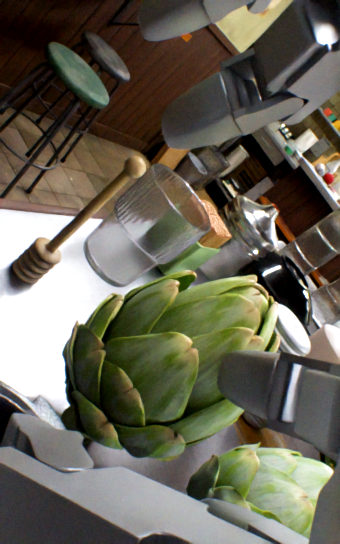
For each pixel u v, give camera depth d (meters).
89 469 0.085
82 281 0.347
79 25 2.271
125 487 0.080
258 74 0.177
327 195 2.621
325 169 2.943
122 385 0.191
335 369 0.139
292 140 4.327
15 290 0.287
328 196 2.619
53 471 0.079
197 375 0.196
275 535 0.149
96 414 0.200
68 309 0.315
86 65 1.795
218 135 0.187
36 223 0.345
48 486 0.073
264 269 0.599
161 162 3.678
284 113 0.179
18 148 2.256
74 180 2.508
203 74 3.204
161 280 0.225
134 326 0.204
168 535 0.066
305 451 0.470
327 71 0.160
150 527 0.066
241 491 0.230
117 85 2.286
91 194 2.565
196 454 0.329
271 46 0.163
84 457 0.090
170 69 2.958
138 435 0.201
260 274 0.593
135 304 0.211
